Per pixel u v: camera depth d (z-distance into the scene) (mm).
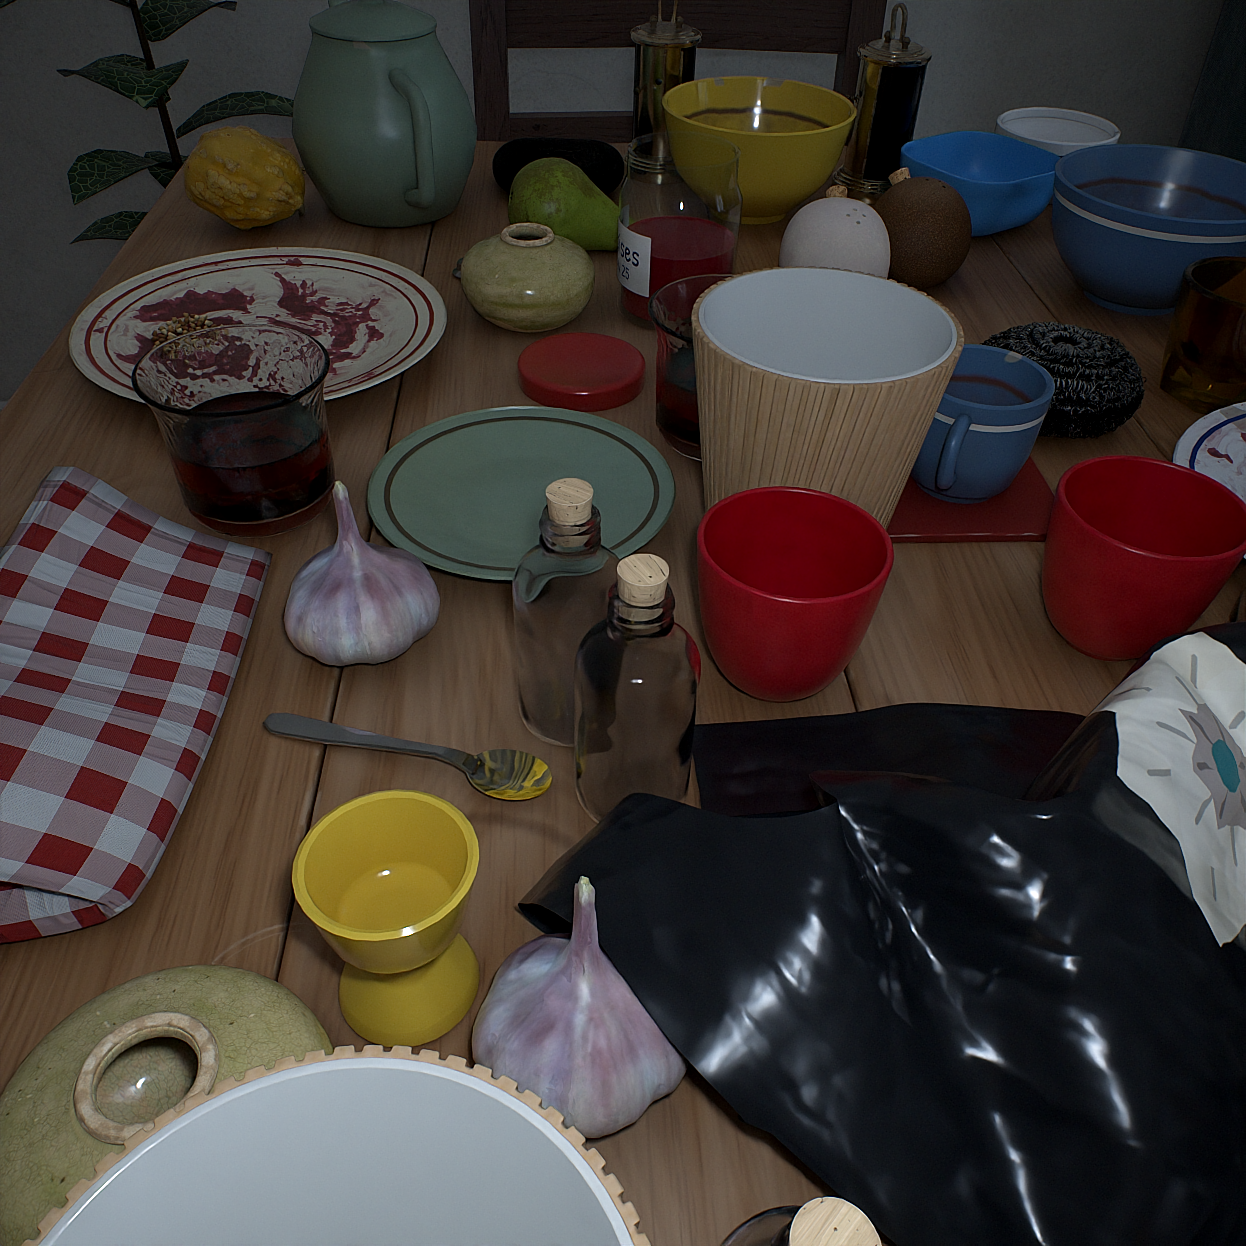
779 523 417
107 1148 238
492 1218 206
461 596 458
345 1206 211
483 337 639
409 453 512
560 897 300
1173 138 1597
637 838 310
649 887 297
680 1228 274
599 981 277
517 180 703
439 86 714
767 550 423
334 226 757
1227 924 311
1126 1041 270
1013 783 371
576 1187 178
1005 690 425
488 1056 279
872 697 420
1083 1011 274
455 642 436
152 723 375
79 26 1426
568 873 309
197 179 702
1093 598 408
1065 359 547
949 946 300
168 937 332
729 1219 276
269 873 350
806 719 406
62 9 1413
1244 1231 272
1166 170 712
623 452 520
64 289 1652
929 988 299
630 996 277
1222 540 417
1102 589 403
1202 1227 264
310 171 740
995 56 1510
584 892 269
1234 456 533
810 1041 269
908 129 798
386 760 388
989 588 473
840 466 404
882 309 450
